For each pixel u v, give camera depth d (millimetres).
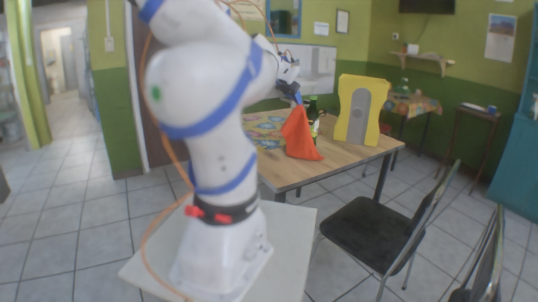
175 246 467
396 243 874
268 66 379
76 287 1029
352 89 1019
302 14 2494
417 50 2498
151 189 2016
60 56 6834
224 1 504
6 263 1025
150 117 2184
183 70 245
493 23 1677
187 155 2518
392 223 991
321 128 1295
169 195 1949
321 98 3069
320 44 2761
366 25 3036
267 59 381
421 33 2453
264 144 1043
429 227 1544
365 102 1012
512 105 1705
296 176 823
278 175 828
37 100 2612
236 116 316
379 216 1043
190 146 347
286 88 825
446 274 1133
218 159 347
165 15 308
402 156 2717
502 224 411
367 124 1043
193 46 269
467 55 2032
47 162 2364
